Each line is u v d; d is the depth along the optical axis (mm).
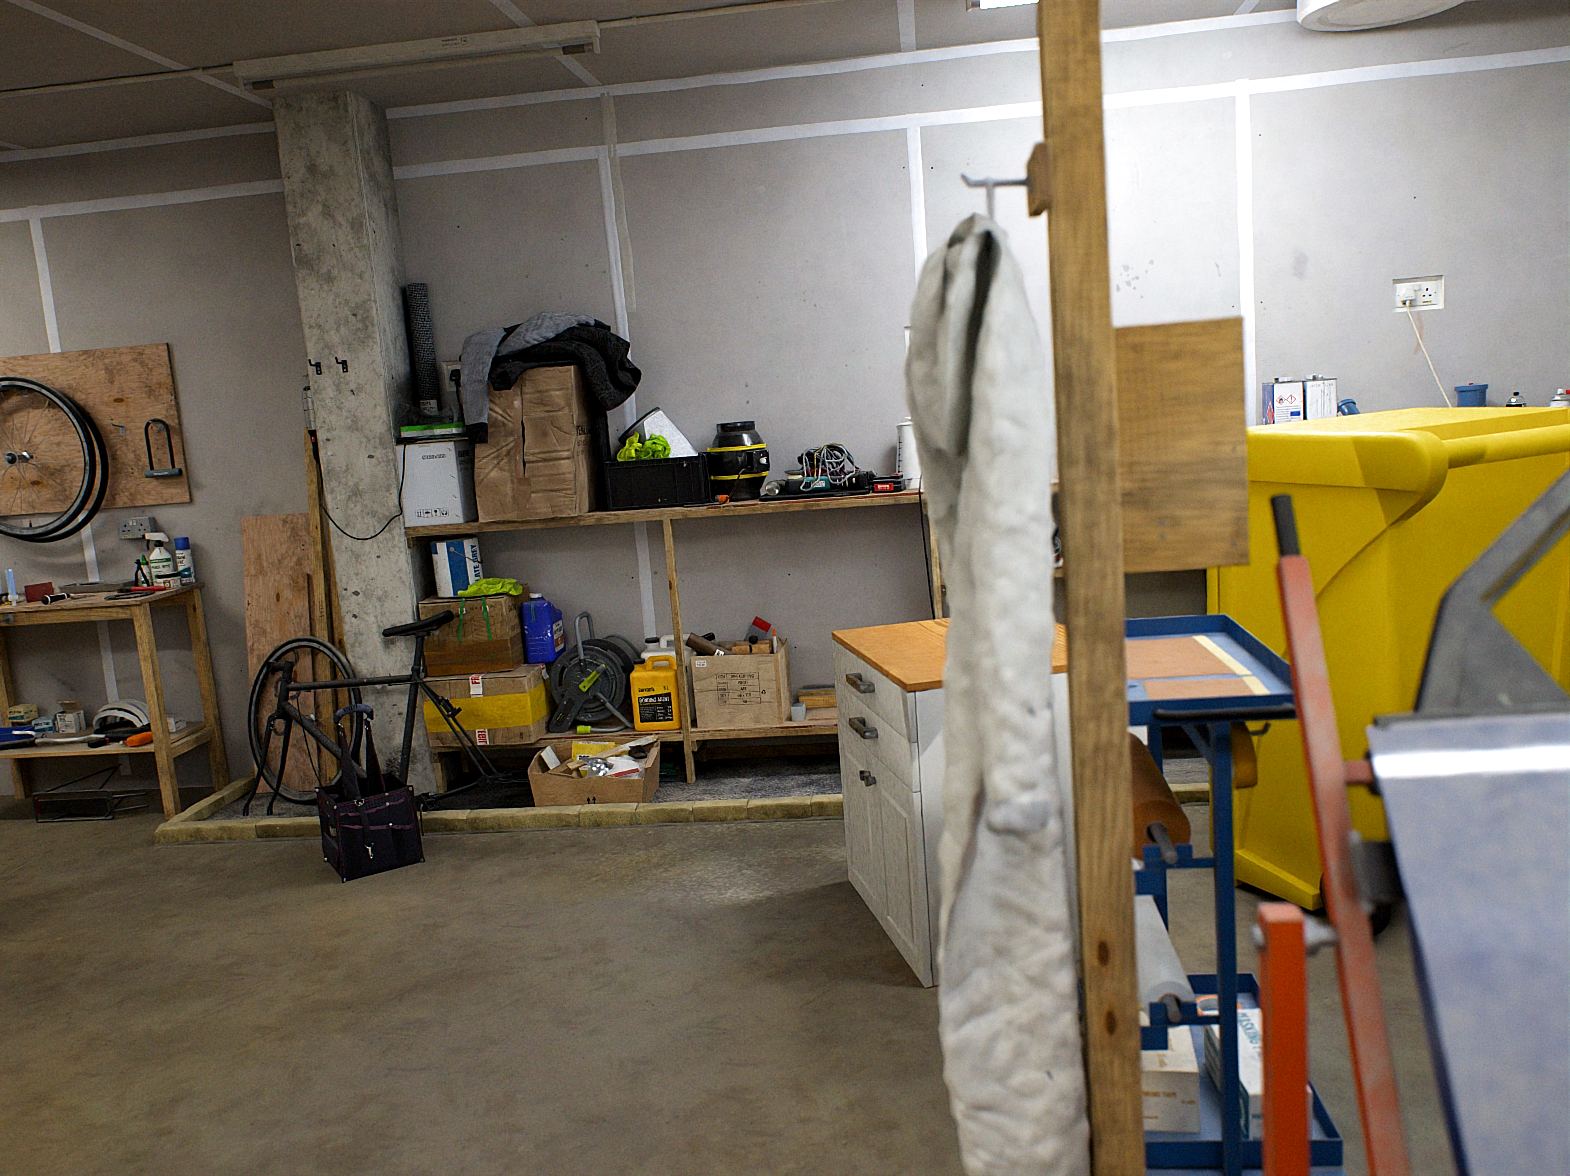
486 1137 2689
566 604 5245
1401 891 1261
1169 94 4674
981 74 4735
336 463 4899
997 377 1445
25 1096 3012
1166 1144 2218
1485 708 1305
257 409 5253
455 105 4963
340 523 4936
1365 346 4743
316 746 5262
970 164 4791
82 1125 2863
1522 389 4708
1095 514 1622
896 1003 3127
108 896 4301
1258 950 1329
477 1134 2703
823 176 4856
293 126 4706
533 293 5051
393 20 3905
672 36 4316
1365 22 4436
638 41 4343
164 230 5173
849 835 3858
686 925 3689
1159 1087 2314
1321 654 1412
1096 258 1571
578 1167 2557
